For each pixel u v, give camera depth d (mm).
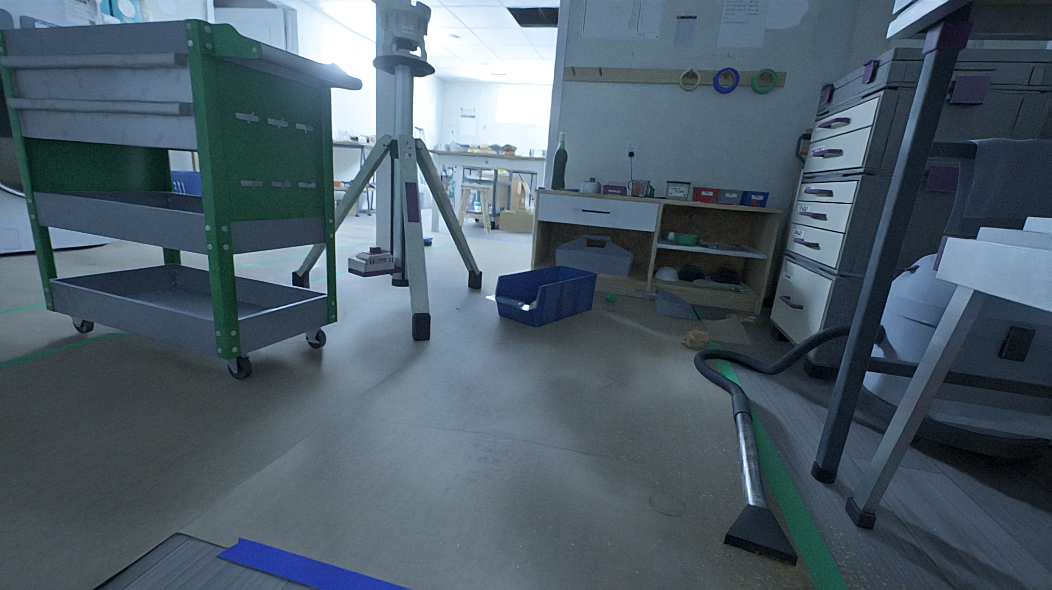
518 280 1860
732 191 2260
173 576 580
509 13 4482
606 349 1527
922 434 1002
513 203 5660
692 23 2348
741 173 2450
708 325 1912
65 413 910
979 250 585
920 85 729
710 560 675
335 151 5431
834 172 1429
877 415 1085
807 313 1478
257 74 999
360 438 909
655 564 660
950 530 783
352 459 841
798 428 1097
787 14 2242
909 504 844
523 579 617
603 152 2600
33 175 1185
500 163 4053
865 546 730
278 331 1162
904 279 1075
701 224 2541
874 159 1233
